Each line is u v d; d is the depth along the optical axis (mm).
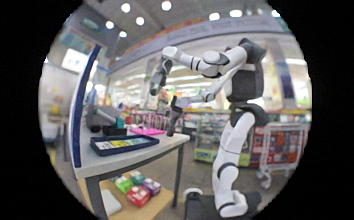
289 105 2105
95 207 120
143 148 350
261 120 445
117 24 6065
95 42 4880
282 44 2360
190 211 435
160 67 491
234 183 916
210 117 1841
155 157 409
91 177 147
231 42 3765
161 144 443
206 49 4544
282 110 1991
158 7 4873
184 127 3598
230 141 451
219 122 1702
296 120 1032
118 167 207
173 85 11184
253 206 306
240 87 459
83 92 144
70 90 3876
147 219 330
